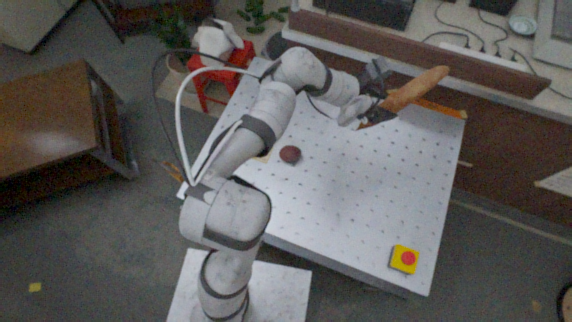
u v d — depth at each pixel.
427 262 0.912
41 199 1.854
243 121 0.458
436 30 1.088
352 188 1.007
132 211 1.811
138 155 1.952
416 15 1.118
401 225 0.956
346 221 0.965
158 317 1.589
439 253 1.679
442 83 1.029
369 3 1.037
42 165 1.465
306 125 1.101
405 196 0.992
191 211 0.365
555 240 1.689
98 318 1.593
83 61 1.689
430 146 1.058
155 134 2.008
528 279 1.616
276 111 0.479
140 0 2.494
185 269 1.018
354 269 0.913
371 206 0.982
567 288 1.574
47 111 1.568
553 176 1.252
